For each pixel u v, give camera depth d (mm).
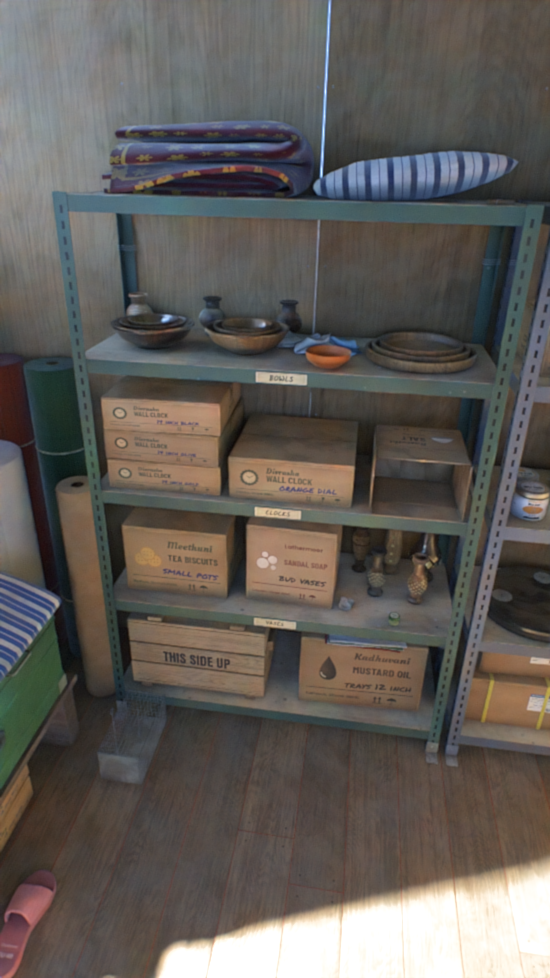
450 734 2169
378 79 1741
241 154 1496
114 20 1772
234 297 2069
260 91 1796
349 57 1728
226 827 1946
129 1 1747
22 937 1632
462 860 1867
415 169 1480
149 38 1779
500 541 1808
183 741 2237
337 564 2179
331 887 1788
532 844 1917
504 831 1953
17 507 2063
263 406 2225
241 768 2141
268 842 1905
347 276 1986
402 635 2014
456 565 2363
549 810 2022
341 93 1769
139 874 1810
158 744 2224
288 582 2088
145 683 2340
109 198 1551
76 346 1736
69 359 2185
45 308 2184
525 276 1486
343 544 2430
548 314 1516
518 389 1625
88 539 2105
